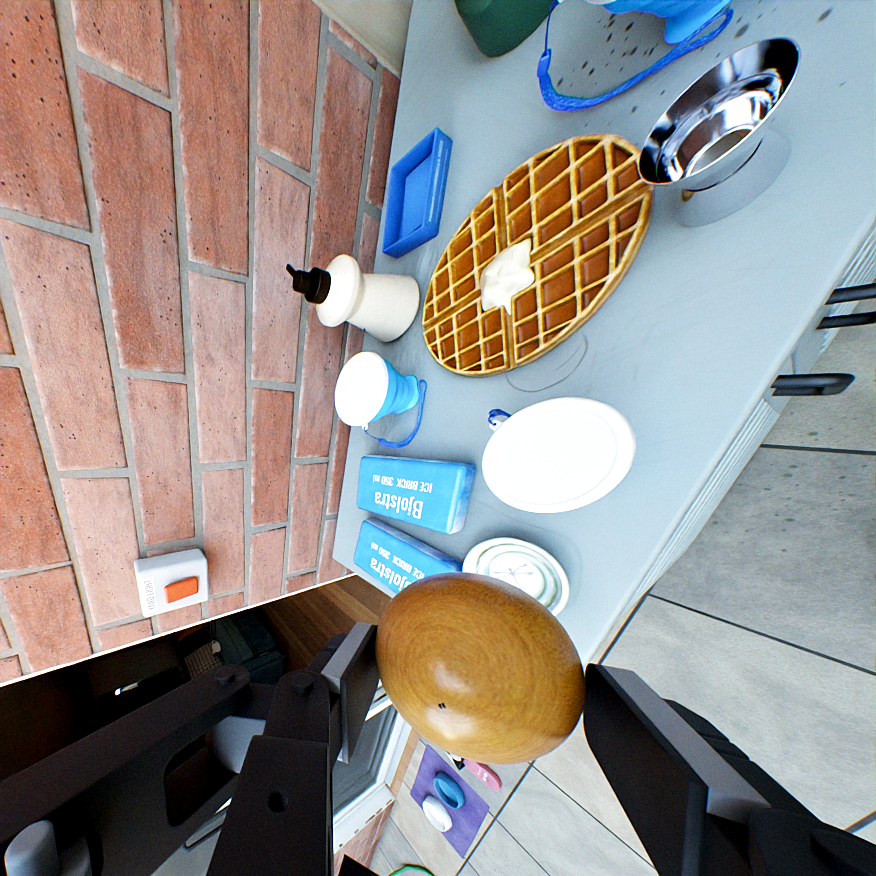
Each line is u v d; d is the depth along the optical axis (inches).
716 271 7.80
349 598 72.98
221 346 14.89
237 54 11.37
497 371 11.88
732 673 26.96
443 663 2.50
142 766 1.97
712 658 27.78
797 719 24.58
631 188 8.38
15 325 11.14
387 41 13.61
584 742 37.10
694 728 2.14
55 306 11.43
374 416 14.15
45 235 10.65
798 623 23.90
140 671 204.69
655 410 9.00
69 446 13.26
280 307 15.59
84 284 11.61
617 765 2.32
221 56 11.17
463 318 12.74
